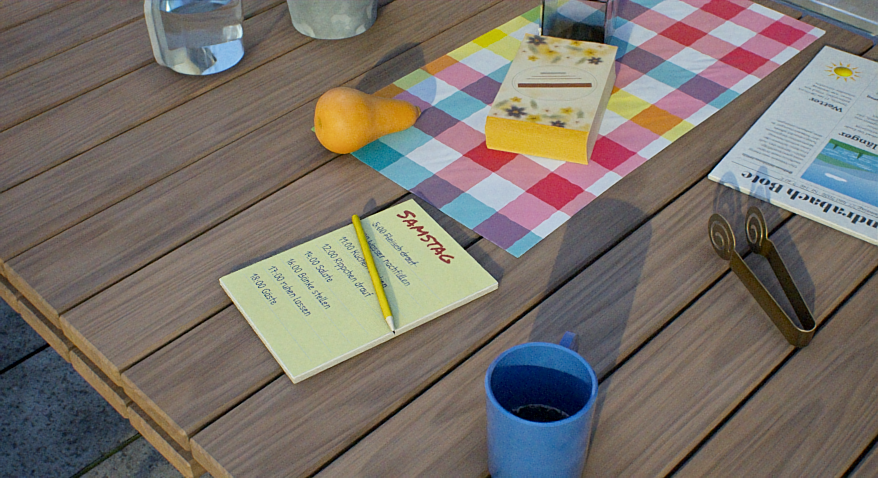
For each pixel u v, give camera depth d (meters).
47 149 1.182
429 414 0.900
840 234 1.068
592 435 0.882
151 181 1.140
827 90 1.250
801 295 0.967
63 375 1.928
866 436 0.879
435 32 1.365
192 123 1.217
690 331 0.970
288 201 1.112
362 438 0.892
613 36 1.352
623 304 0.996
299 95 1.258
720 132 1.199
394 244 1.048
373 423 0.896
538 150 1.159
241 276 1.015
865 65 1.290
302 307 0.984
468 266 1.024
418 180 1.136
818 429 0.885
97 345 0.960
